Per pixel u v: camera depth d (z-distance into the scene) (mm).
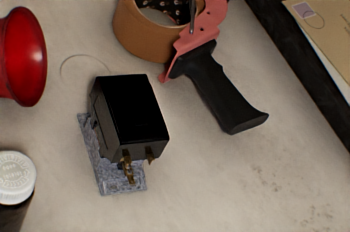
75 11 885
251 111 822
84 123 787
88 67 843
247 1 983
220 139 846
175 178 796
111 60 860
